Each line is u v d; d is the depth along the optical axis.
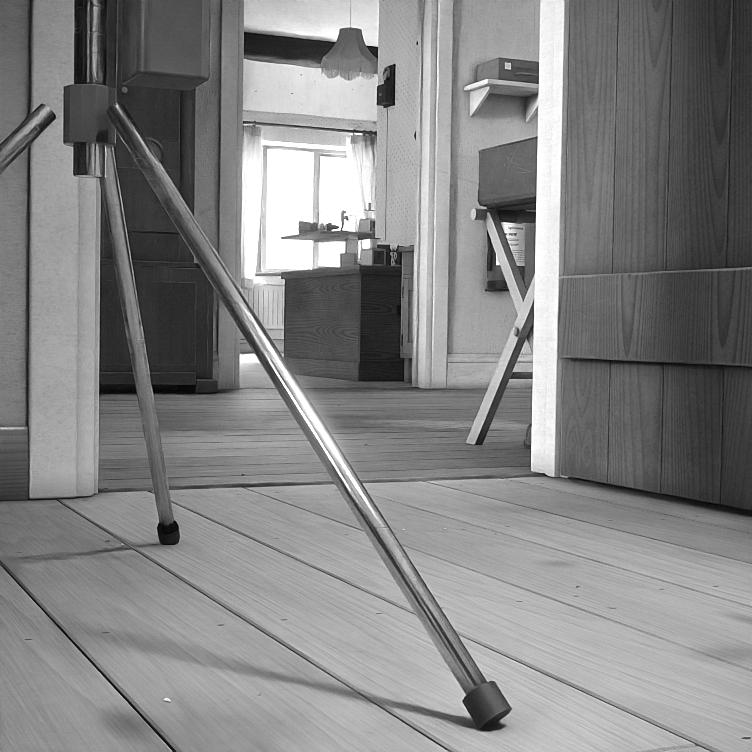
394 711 0.853
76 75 1.058
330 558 1.408
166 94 4.659
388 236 6.978
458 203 5.406
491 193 2.747
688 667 0.974
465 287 5.435
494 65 5.274
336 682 0.919
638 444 1.992
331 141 12.092
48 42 1.811
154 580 1.274
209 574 1.308
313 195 12.266
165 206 0.999
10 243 1.815
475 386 5.453
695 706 0.873
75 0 1.057
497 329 5.505
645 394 1.976
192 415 3.589
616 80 2.040
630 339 1.973
